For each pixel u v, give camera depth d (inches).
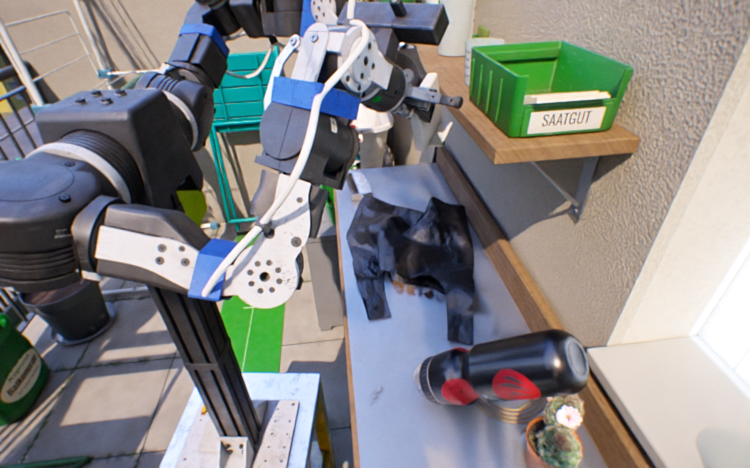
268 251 14.37
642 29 17.39
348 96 15.25
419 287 31.79
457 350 22.09
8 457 54.73
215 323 27.33
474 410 23.29
